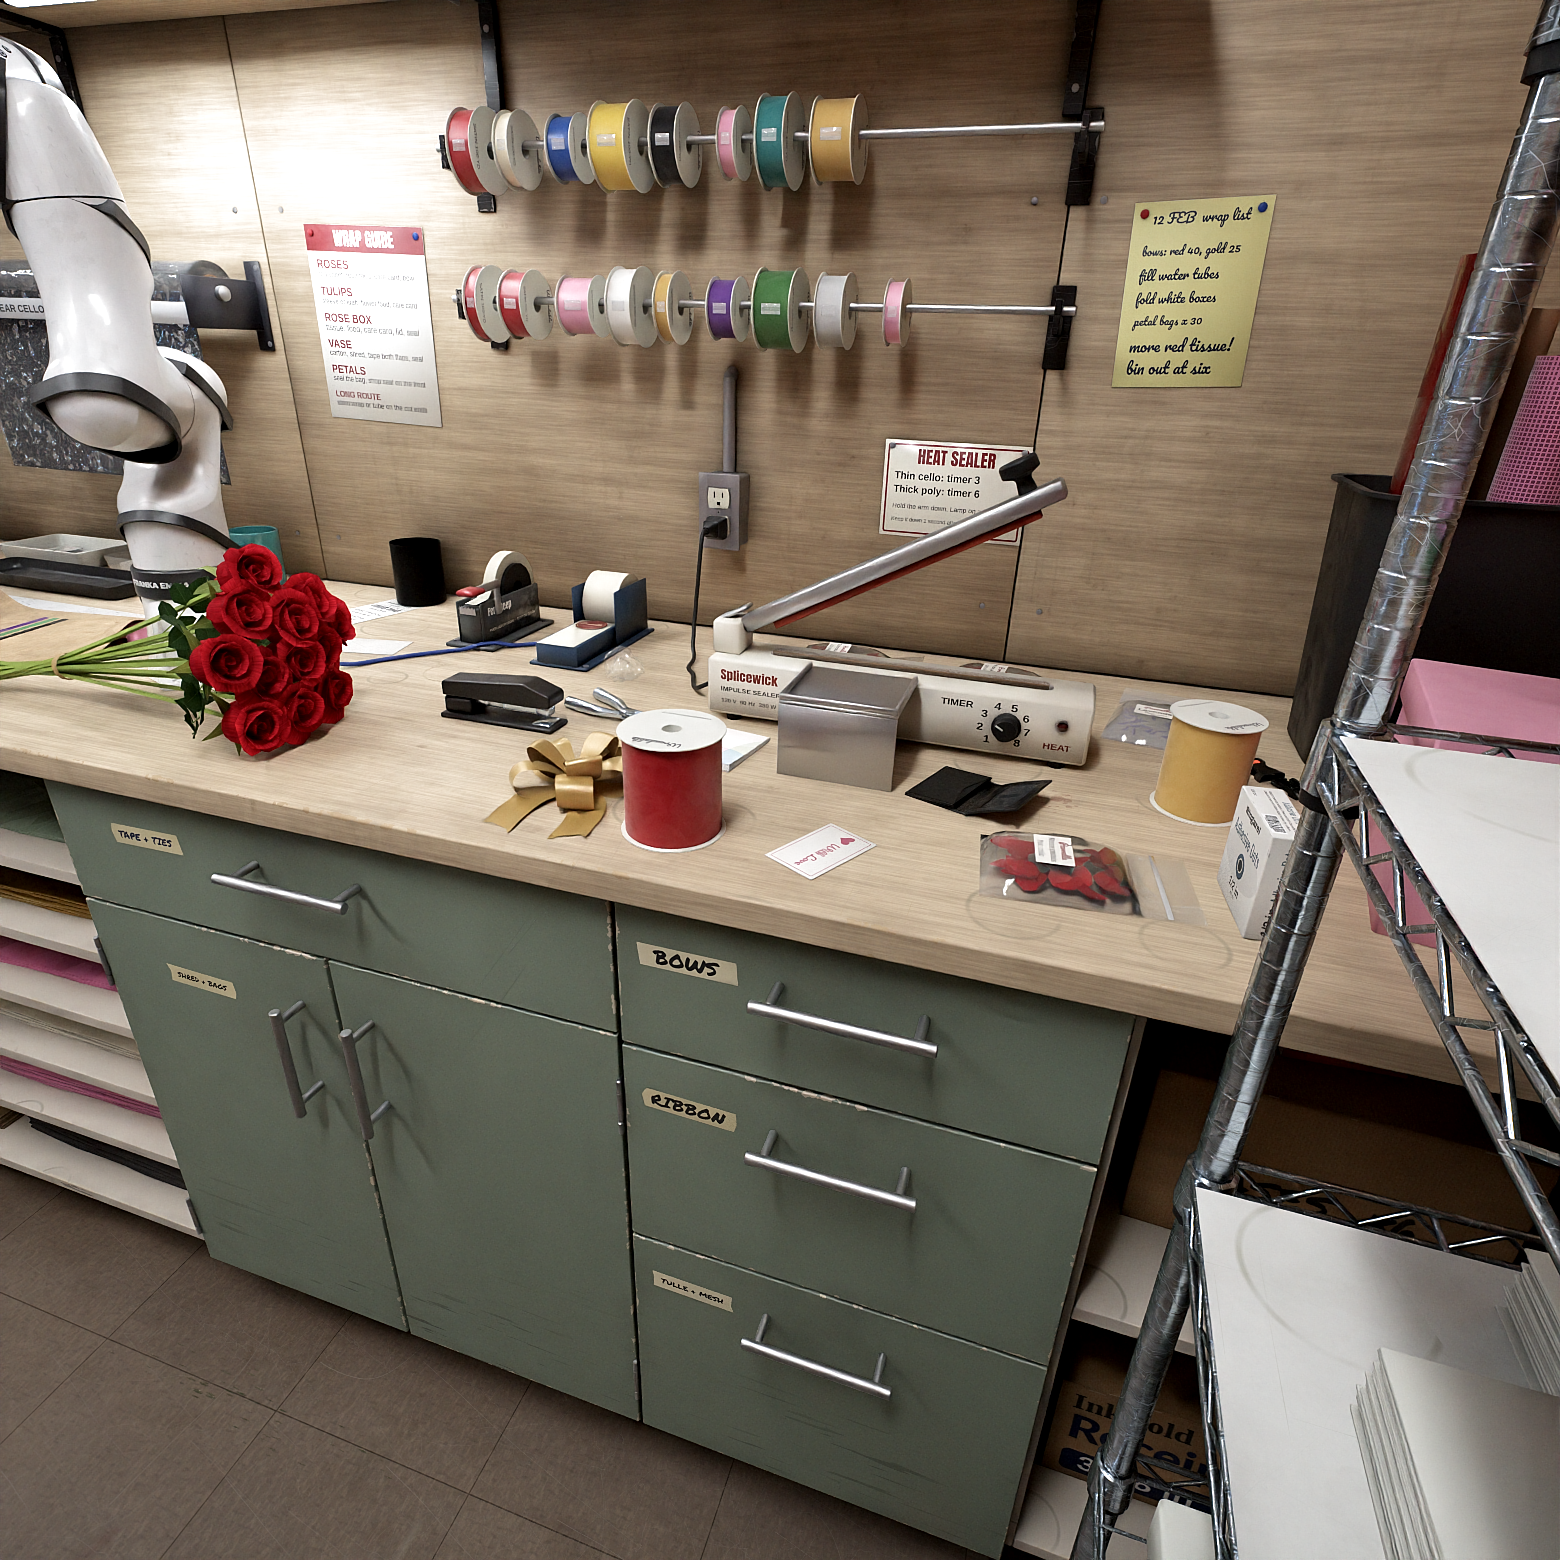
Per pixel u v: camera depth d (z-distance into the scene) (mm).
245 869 929
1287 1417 464
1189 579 1213
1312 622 1044
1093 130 993
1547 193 361
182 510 1089
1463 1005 645
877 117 1115
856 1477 1048
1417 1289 531
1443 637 901
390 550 1486
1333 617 963
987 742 1001
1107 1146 774
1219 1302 520
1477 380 390
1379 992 655
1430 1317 515
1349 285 1038
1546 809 386
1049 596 1278
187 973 1062
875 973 753
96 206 963
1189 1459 1016
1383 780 408
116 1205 1404
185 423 1072
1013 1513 1015
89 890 1057
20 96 913
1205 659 1247
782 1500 1154
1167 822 886
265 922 979
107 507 1760
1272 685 1233
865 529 1321
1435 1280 536
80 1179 1431
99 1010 1226
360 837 852
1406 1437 409
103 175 970
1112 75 1029
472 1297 1152
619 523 1438
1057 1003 710
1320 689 983
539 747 887
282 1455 1184
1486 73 936
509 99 1239
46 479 1781
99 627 1349
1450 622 894
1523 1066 253
